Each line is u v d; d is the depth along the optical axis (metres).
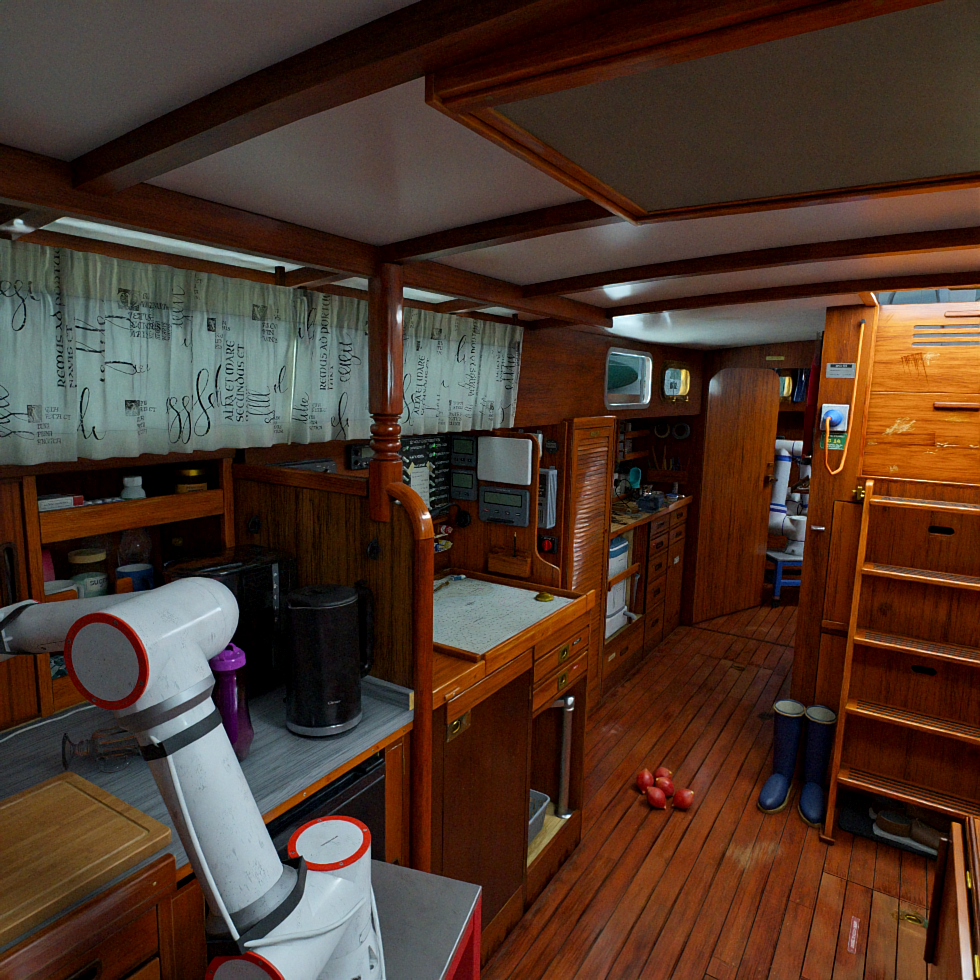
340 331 1.675
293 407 1.615
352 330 1.692
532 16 0.546
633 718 3.352
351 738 1.370
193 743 0.803
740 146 0.773
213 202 1.086
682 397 4.125
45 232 1.163
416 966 1.015
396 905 1.133
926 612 2.533
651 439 4.669
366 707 1.503
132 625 0.767
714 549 4.732
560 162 0.830
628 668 3.878
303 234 1.242
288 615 1.366
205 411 1.390
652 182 0.915
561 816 2.373
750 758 3.010
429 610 1.480
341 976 0.940
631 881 2.244
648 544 3.964
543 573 2.371
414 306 2.007
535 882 2.133
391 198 1.120
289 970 0.787
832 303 2.506
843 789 2.761
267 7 0.588
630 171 0.871
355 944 0.954
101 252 1.244
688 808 2.640
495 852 1.885
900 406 2.512
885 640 2.423
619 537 3.660
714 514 4.678
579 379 3.012
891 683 2.623
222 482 1.738
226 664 1.223
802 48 0.550
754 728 3.279
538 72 0.591
